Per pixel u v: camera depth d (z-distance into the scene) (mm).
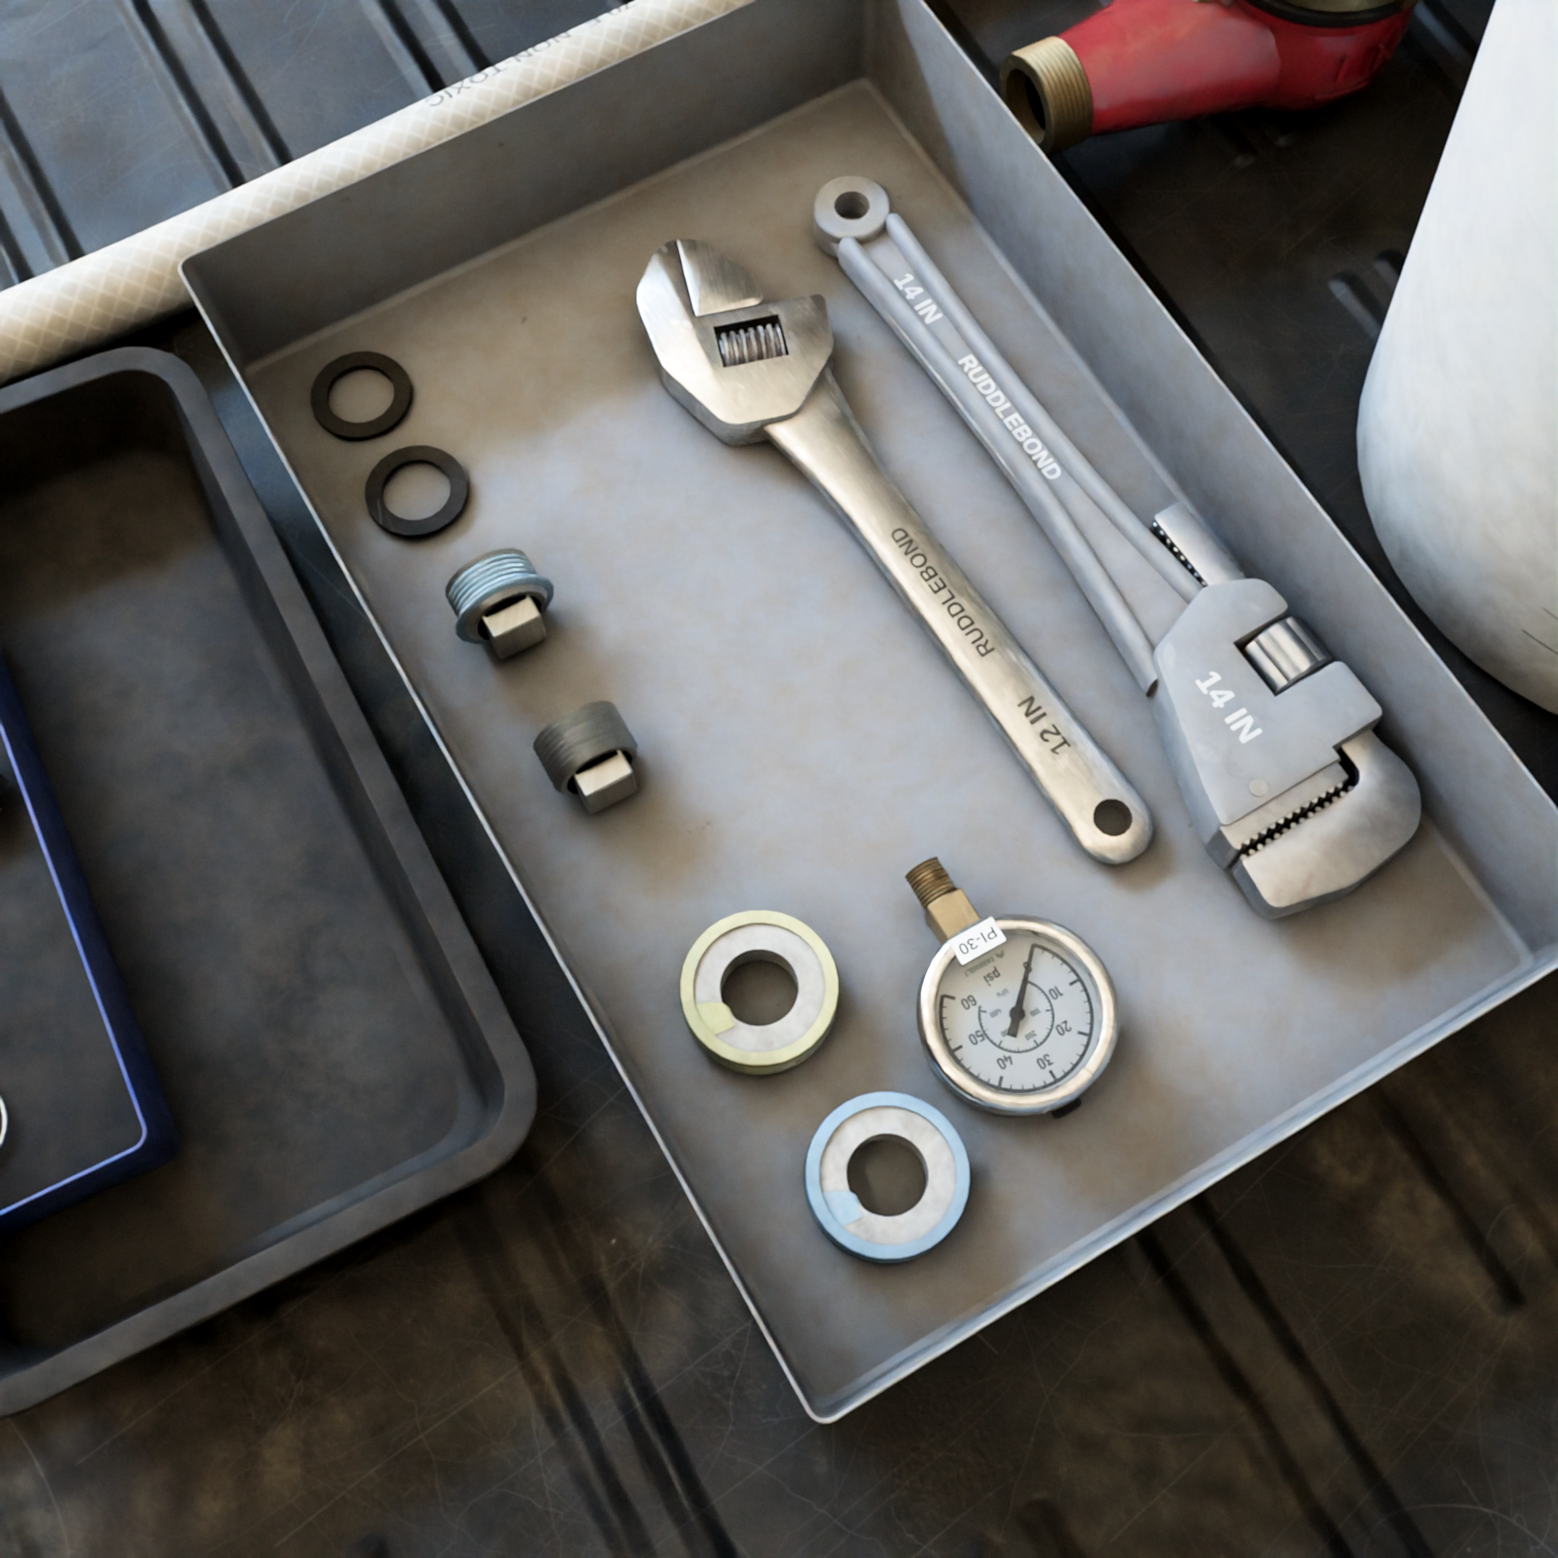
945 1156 558
